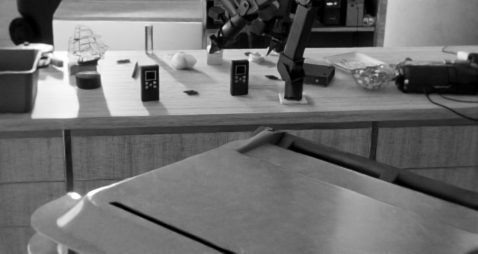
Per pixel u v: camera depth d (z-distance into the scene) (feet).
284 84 9.837
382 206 5.926
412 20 20.233
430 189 6.590
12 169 8.873
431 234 5.525
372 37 17.710
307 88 9.732
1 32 22.591
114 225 5.189
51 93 9.337
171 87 9.630
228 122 8.972
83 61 9.484
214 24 17.233
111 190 5.643
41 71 10.015
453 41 19.968
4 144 8.757
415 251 5.227
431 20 19.941
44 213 5.564
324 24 17.298
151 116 8.822
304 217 5.564
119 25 14.468
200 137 9.041
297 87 9.217
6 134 8.719
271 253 4.962
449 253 5.254
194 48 14.700
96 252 5.126
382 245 5.260
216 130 9.036
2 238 9.155
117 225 5.178
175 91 9.511
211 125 8.958
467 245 5.411
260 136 7.199
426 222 5.723
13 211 9.054
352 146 9.340
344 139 9.294
